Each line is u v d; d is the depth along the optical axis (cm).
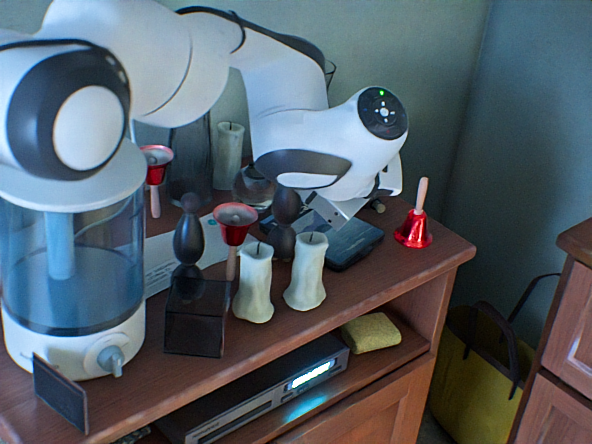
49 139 72.0
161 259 144.6
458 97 217.2
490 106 216.6
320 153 107.8
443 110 215.7
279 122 107.7
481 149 222.8
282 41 109.3
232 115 170.7
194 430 138.2
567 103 200.4
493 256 231.0
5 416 115.9
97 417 117.3
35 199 105.3
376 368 160.7
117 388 121.7
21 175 107.9
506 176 219.7
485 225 229.7
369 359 162.4
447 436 226.4
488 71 213.8
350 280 145.5
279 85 109.2
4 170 108.9
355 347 161.4
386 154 109.7
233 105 169.6
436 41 200.7
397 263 150.4
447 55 206.0
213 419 140.5
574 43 194.4
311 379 153.0
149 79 84.9
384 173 122.3
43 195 105.7
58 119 71.9
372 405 160.4
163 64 85.1
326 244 133.8
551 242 215.9
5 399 118.2
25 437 113.5
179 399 122.1
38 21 134.8
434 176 227.4
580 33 192.6
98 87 74.1
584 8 190.1
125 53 81.9
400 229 155.8
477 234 232.7
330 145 107.6
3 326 129.2
